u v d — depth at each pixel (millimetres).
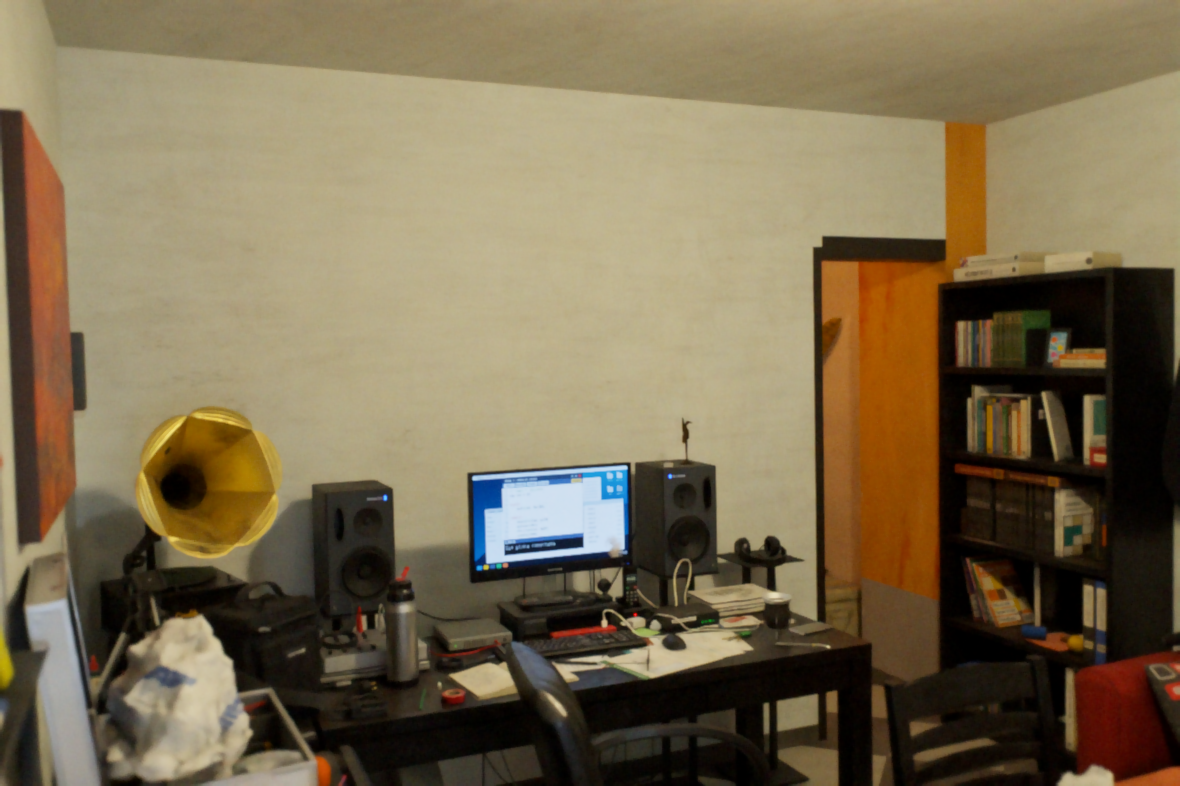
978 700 2285
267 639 2407
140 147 3218
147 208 3231
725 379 4058
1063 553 3900
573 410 3811
